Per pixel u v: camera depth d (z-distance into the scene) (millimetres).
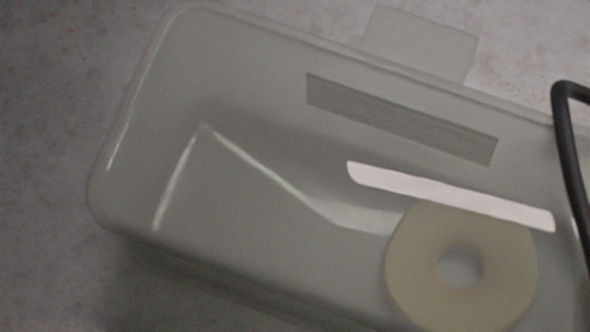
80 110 643
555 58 650
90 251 621
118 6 660
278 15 658
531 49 652
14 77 649
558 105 545
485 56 651
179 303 613
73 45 654
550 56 650
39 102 644
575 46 652
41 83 648
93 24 657
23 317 611
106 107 643
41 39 655
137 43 654
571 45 652
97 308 612
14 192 630
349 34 655
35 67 650
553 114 544
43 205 628
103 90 646
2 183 632
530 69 648
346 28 656
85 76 649
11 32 656
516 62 650
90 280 616
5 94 646
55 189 630
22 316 611
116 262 619
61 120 641
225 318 610
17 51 653
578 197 522
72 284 616
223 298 613
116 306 612
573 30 655
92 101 644
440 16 658
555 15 657
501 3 660
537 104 643
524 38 654
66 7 660
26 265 619
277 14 658
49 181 632
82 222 625
